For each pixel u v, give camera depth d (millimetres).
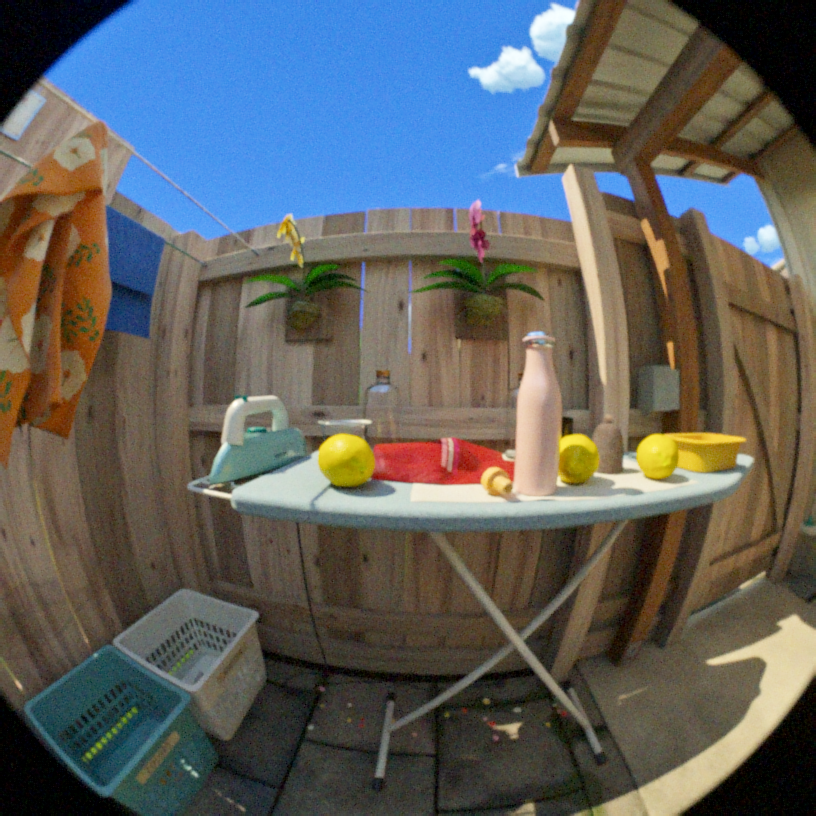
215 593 881
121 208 500
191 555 805
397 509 326
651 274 756
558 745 431
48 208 139
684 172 917
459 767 425
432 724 601
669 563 657
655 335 765
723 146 589
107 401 589
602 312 664
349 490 388
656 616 756
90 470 518
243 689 584
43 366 202
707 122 467
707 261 615
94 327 293
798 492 598
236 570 907
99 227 264
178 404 805
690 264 733
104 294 307
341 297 845
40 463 357
